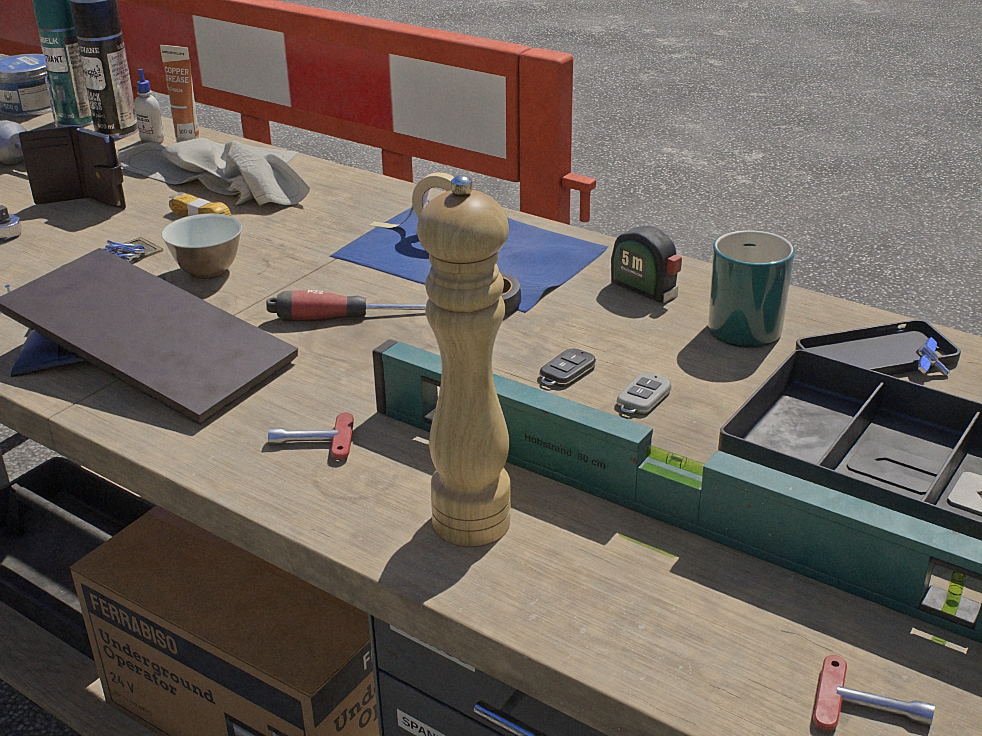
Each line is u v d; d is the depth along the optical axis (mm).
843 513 859
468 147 1798
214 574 1549
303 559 952
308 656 1420
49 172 1524
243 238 1440
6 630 1834
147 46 2132
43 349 1178
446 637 883
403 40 1780
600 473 978
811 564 895
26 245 1434
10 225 1440
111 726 1666
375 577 910
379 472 1026
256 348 1169
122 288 1223
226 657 1438
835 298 1284
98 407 1121
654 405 1102
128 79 1730
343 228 1460
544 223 1463
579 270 1349
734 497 909
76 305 1189
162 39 2100
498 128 1748
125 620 1546
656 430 1074
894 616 863
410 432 1078
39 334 1202
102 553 1589
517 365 1175
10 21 2344
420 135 1844
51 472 2102
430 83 1786
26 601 1810
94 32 1664
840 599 880
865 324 1234
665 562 919
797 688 805
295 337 1230
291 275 1352
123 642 1579
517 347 1205
